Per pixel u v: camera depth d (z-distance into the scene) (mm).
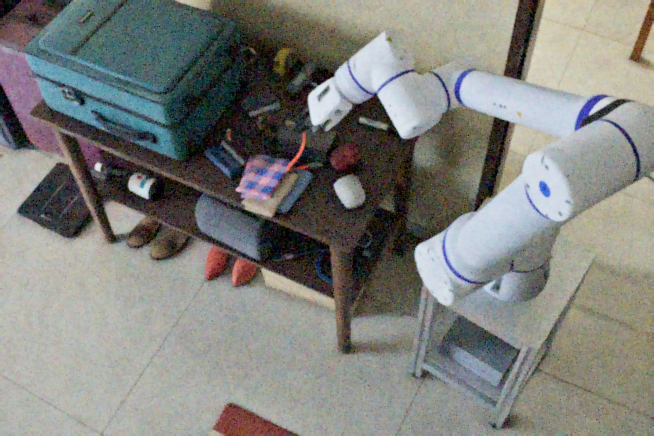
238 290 2688
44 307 2670
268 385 2479
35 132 2918
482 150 2270
